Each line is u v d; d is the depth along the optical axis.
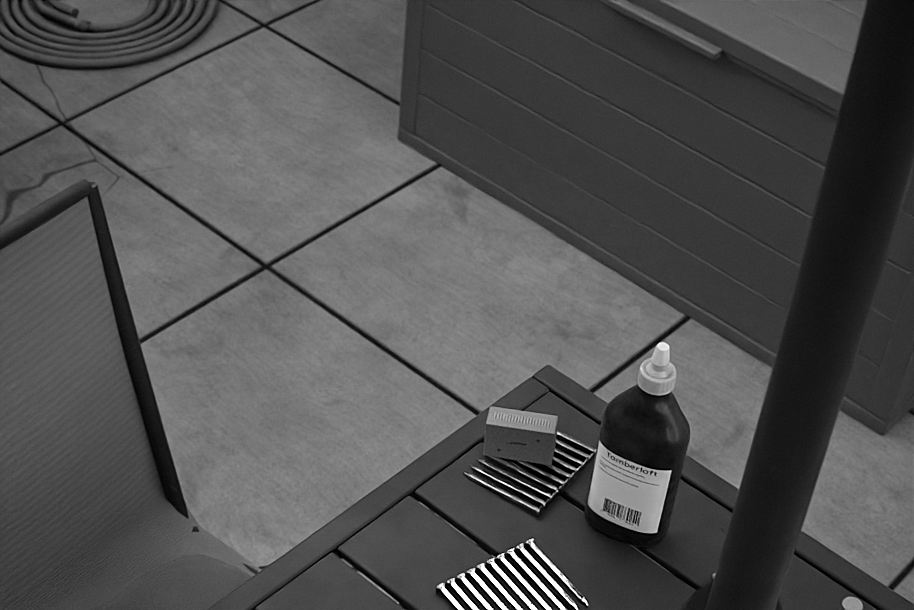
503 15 2.923
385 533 1.583
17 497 1.770
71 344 1.771
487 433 1.643
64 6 3.498
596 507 1.584
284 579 1.530
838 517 2.621
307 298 2.916
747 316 2.858
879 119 0.694
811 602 1.557
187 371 2.757
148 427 1.887
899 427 2.785
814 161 2.600
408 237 3.062
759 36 2.578
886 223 0.733
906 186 0.728
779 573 0.894
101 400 1.829
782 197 2.678
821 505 2.638
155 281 2.919
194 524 1.960
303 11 3.621
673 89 2.731
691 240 2.866
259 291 2.920
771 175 2.673
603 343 2.887
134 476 1.900
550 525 1.607
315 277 2.959
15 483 1.763
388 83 3.433
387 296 2.935
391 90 3.414
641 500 1.547
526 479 1.650
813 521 2.611
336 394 2.745
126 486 1.895
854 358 0.797
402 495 1.620
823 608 1.552
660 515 1.560
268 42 3.517
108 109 3.295
